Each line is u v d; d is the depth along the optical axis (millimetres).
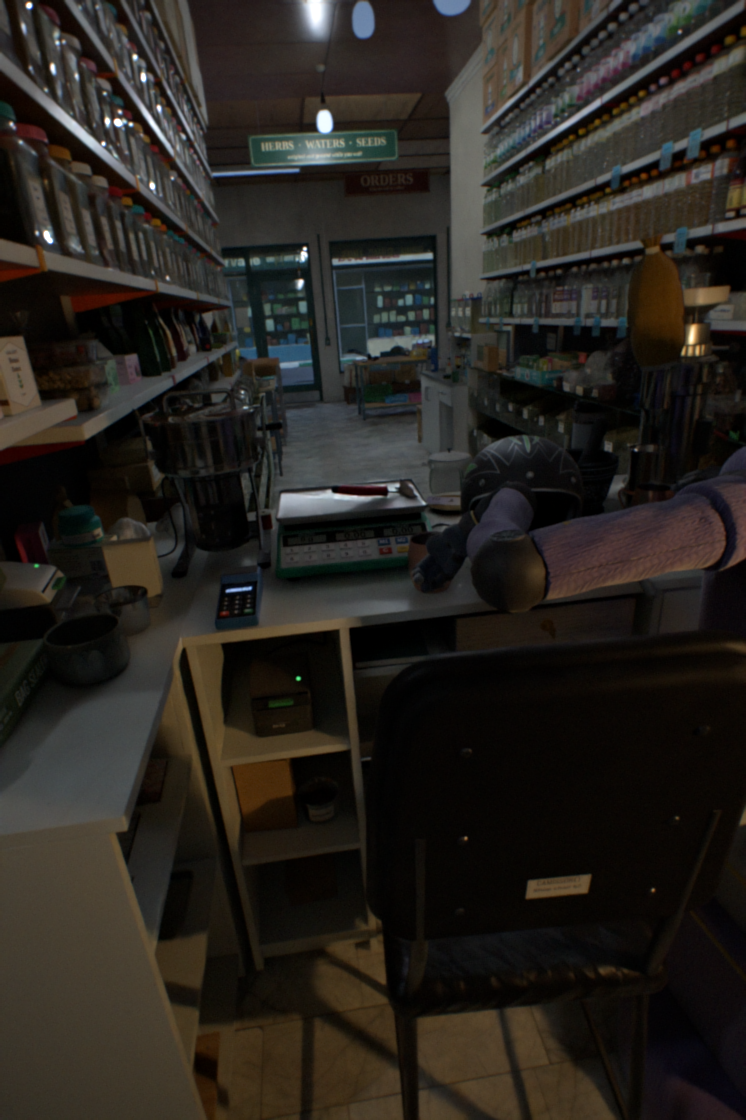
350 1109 1221
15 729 869
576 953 857
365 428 8263
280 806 1380
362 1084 1259
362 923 1473
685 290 1362
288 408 10490
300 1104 1235
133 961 794
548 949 864
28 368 998
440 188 9852
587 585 677
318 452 7035
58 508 1464
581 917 713
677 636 543
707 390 1475
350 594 1209
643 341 1361
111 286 1608
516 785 580
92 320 2237
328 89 5711
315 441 7656
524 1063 1275
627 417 3361
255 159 6053
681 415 1484
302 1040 1343
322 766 1596
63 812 713
